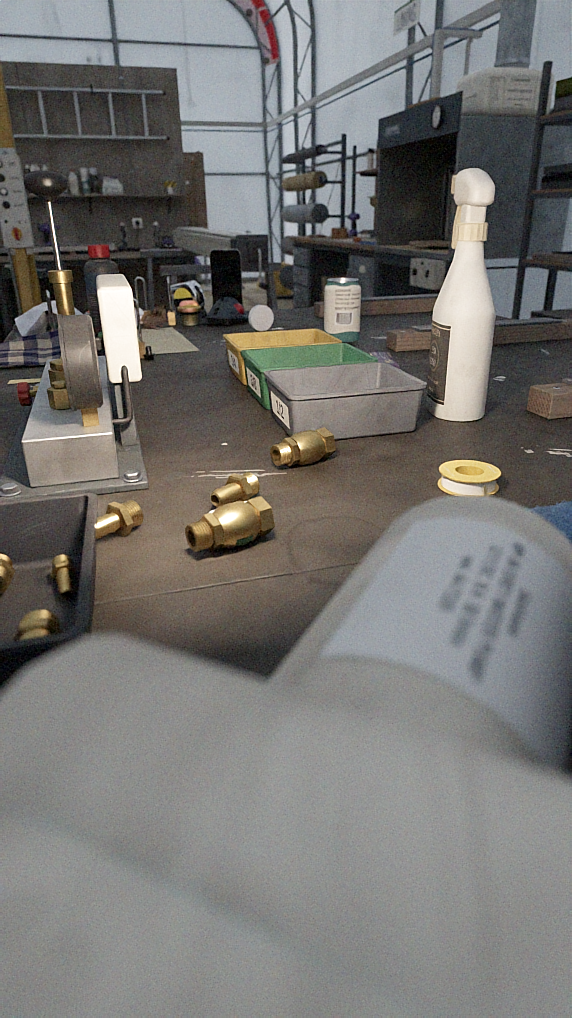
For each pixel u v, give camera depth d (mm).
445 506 249
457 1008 74
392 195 4897
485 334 708
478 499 250
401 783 92
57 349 1117
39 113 5404
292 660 182
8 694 114
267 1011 75
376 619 179
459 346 713
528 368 995
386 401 685
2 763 105
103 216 5841
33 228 5727
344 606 198
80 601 319
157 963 80
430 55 5466
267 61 10301
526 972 73
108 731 104
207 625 385
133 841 93
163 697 109
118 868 92
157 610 400
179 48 9993
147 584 428
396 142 4444
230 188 10988
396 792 91
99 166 5676
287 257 11474
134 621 390
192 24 9915
